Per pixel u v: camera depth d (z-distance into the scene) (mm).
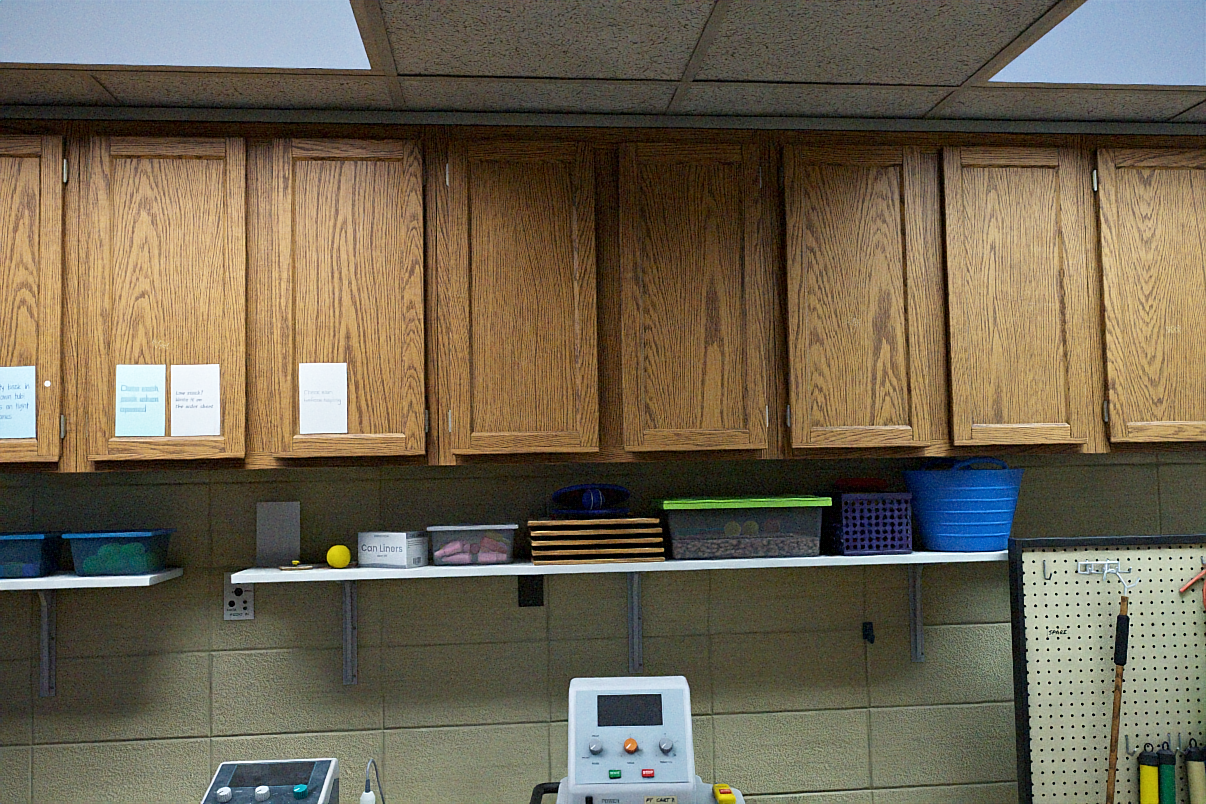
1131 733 2474
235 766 2326
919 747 2726
